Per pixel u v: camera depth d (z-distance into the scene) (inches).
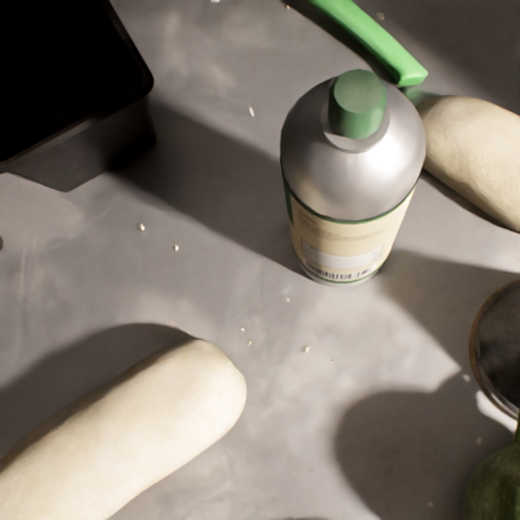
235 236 19.43
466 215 19.01
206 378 16.87
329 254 15.17
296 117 11.89
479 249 18.79
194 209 19.70
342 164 11.46
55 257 19.74
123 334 19.10
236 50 20.66
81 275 19.56
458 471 17.62
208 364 17.08
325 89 11.84
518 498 14.42
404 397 18.12
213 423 16.84
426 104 18.60
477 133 17.66
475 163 17.70
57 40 21.17
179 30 20.95
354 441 17.99
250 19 20.84
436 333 18.40
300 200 12.73
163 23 21.05
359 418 18.10
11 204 20.20
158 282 19.33
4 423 18.84
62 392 18.89
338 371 18.40
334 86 10.46
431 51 20.13
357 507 17.64
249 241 19.37
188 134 20.21
